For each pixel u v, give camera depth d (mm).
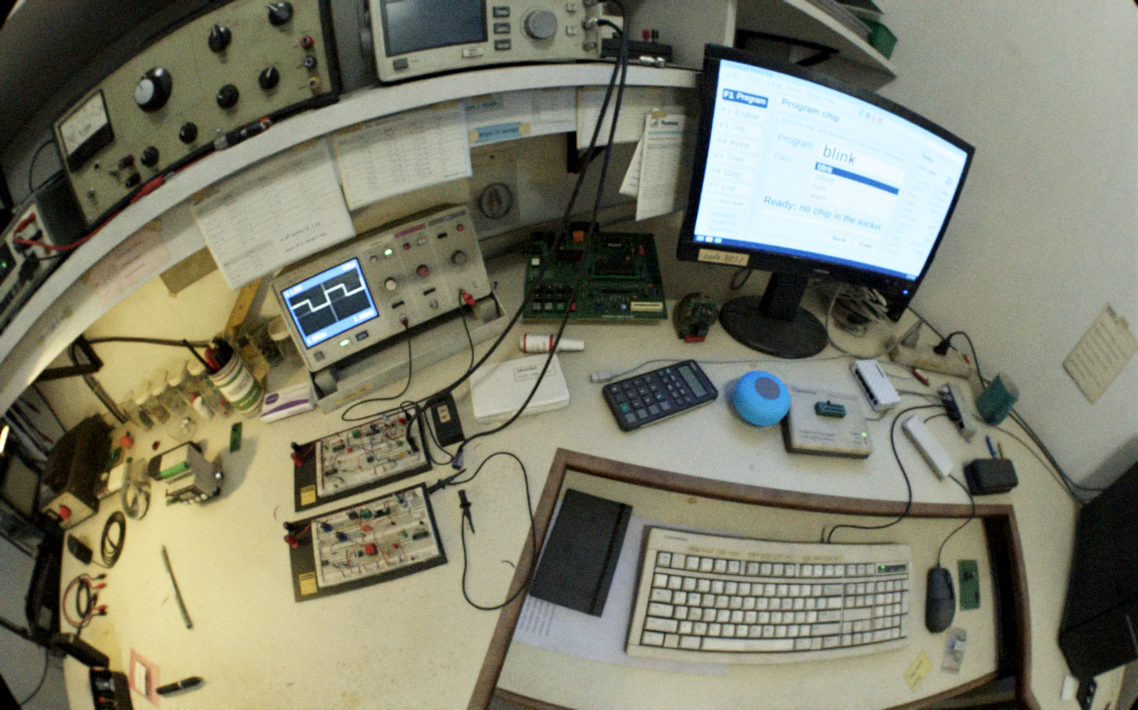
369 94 230
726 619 357
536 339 570
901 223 398
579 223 802
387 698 239
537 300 606
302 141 224
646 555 421
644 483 448
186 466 312
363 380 502
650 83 332
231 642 228
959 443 430
